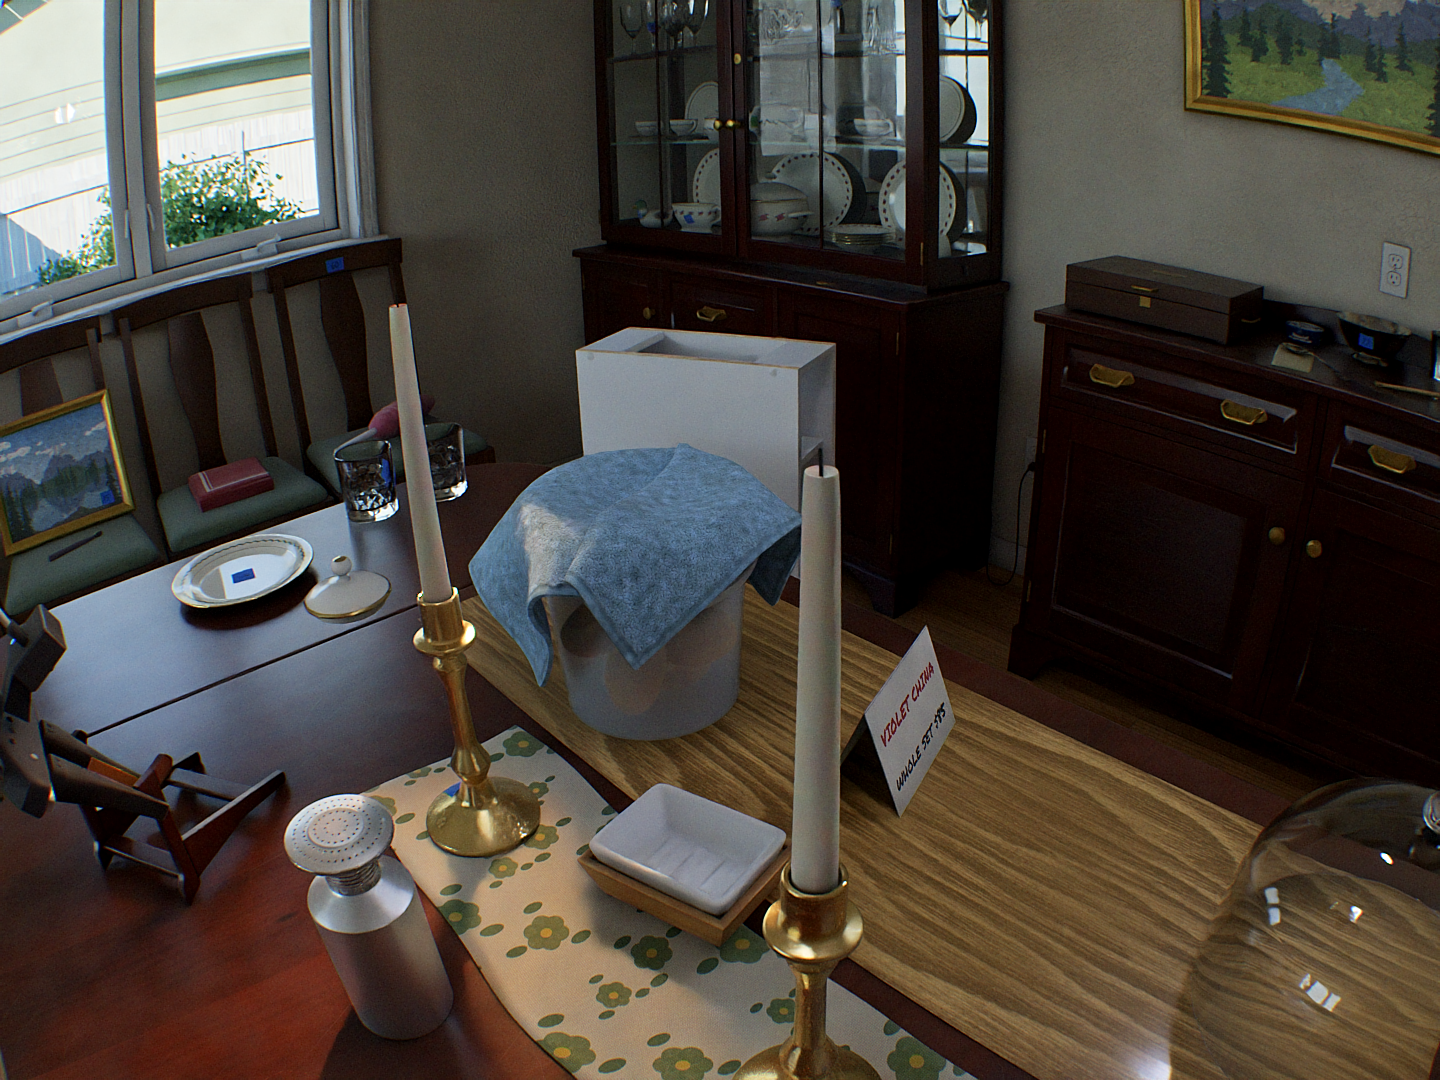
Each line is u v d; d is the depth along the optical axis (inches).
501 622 32.57
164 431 93.11
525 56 110.17
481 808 27.79
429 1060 20.15
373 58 96.47
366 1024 20.68
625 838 26.03
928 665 31.82
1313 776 71.17
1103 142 83.38
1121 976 22.05
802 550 13.38
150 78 81.50
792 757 31.60
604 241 128.15
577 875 26.57
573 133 119.08
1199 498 70.18
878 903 25.38
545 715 33.89
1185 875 25.17
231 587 42.49
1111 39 78.38
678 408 69.77
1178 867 25.52
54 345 77.08
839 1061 19.80
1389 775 61.86
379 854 18.80
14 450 73.96
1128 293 71.75
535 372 127.10
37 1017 18.49
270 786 28.88
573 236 124.48
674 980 23.00
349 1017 21.09
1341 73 62.33
